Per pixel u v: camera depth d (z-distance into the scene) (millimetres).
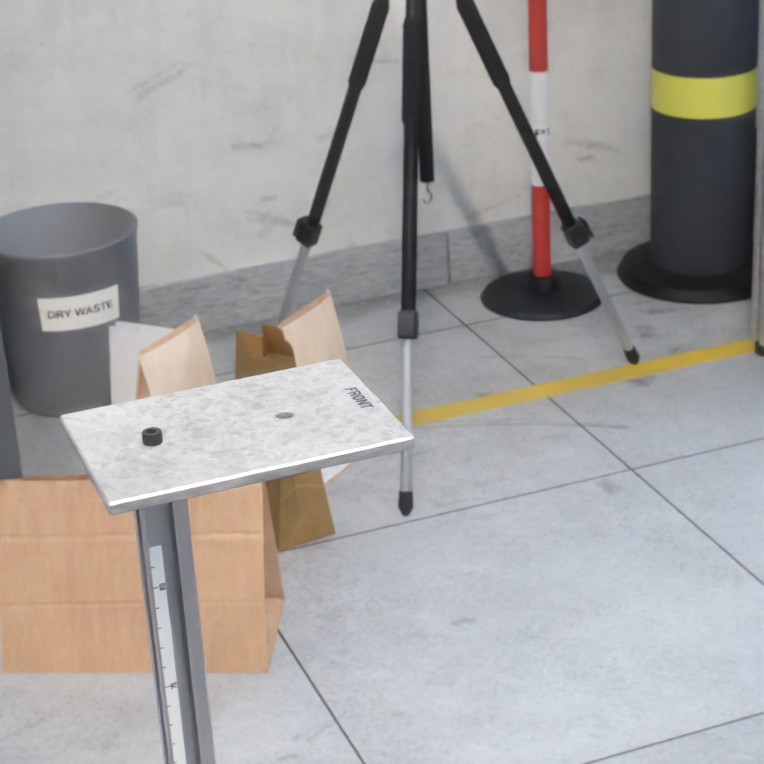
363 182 3282
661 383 2976
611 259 3475
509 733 2146
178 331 2641
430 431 2863
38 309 2886
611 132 3426
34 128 3034
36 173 3063
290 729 2176
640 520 2579
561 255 3471
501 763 2096
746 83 3179
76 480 2275
